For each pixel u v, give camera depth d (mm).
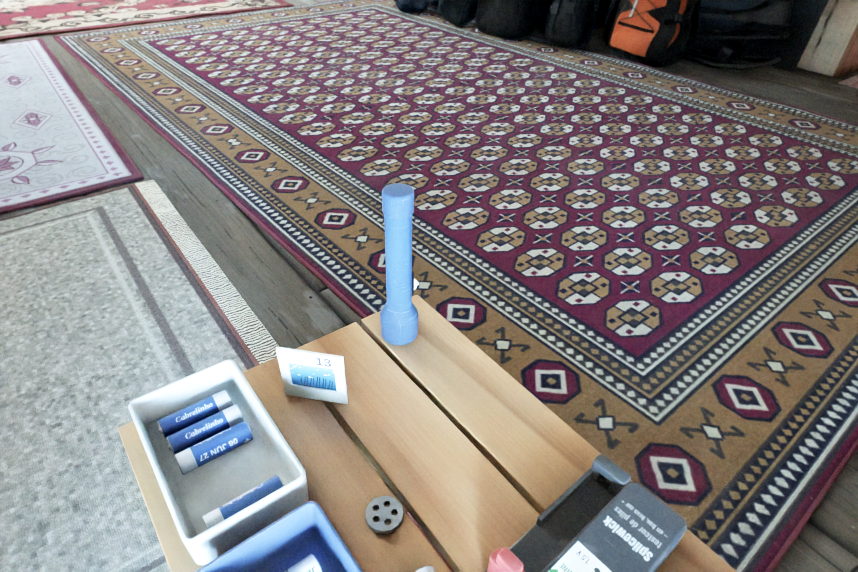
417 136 1615
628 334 952
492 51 2357
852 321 991
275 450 375
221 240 1170
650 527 319
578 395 841
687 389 854
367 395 424
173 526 338
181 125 1644
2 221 1200
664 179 1428
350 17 2806
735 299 1036
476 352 464
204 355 891
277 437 357
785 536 668
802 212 1304
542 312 994
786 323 984
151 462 337
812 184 1422
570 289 1049
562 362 895
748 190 1389
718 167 1491
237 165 1440
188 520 337
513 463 379
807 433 793
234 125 1654
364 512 348
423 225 1222
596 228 1227
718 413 818
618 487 345
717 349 926
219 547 316
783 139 1656
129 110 1748
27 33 2426
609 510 327
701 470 741
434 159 1494
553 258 1131
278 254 1134
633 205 1314
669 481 726
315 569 303
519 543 326
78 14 2734
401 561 324
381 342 474
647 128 1702
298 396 421
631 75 2129
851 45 2115
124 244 1137
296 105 1797
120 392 826
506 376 443
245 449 379
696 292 1050
